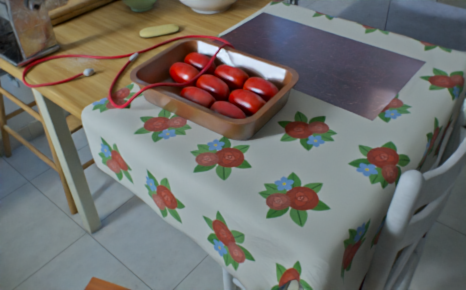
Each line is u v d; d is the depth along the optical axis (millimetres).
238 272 738
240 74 891
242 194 691
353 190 690
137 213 1681
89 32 1180
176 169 747
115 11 1283
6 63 1066
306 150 773
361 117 841
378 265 730
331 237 618
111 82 977
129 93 937
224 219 699
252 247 691
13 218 1685
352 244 648
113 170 921
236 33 1138
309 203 676
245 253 714
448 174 685
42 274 1486
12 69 1055
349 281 721
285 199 684
